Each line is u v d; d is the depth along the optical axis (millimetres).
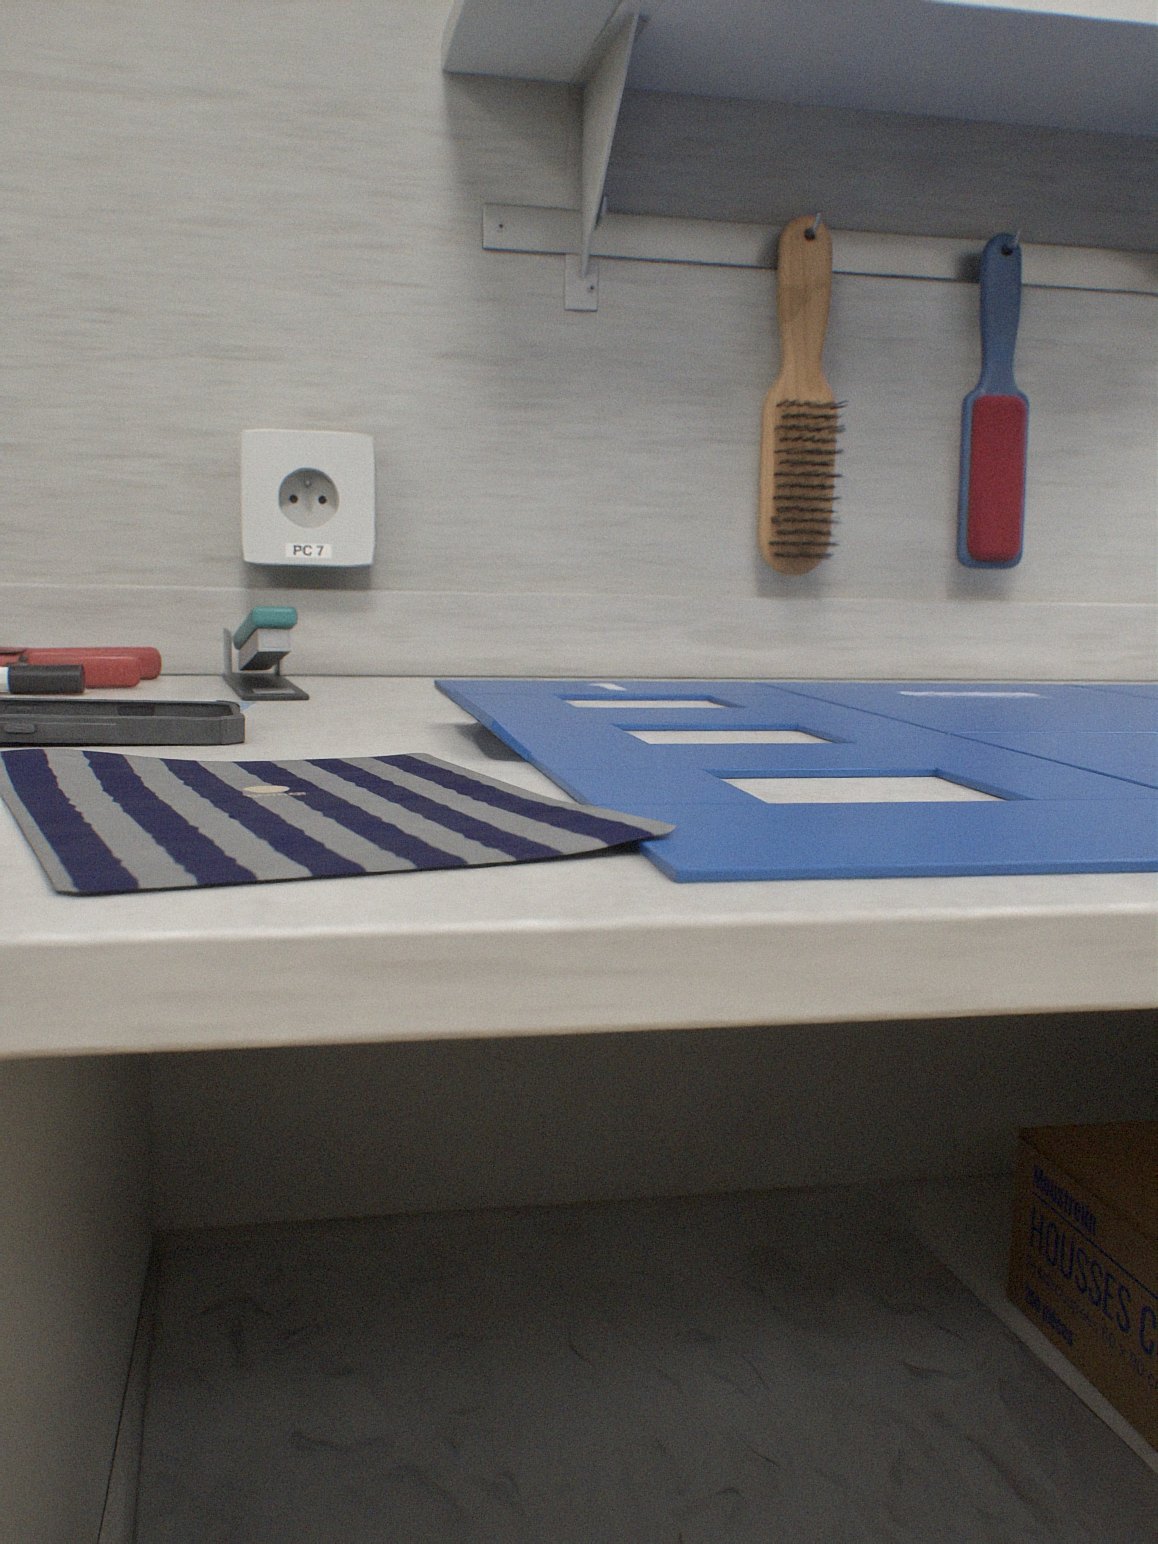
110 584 989
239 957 321
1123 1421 837
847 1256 1015
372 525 974
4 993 312
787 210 1045
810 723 737
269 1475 758
